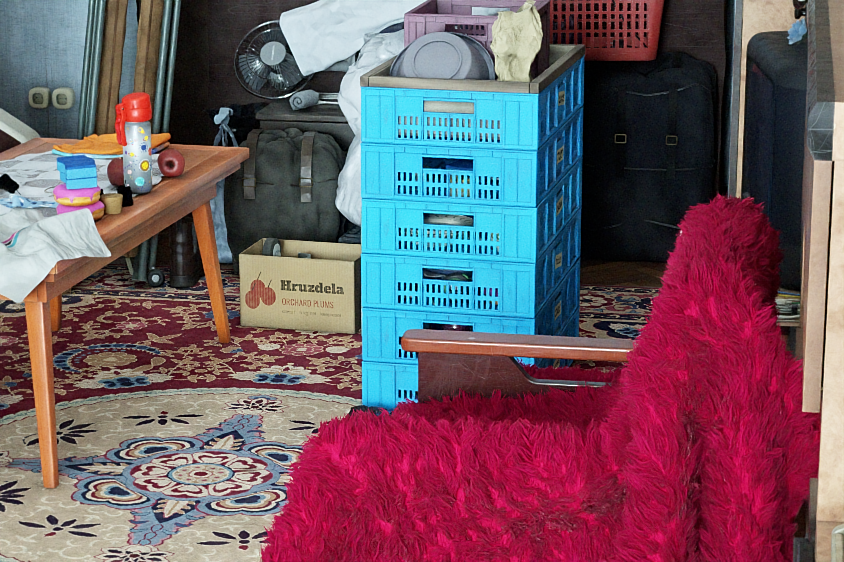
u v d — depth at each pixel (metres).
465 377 3.575
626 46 6.255
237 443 4.777
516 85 4.667
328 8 6.378
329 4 6.387
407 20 4.939
